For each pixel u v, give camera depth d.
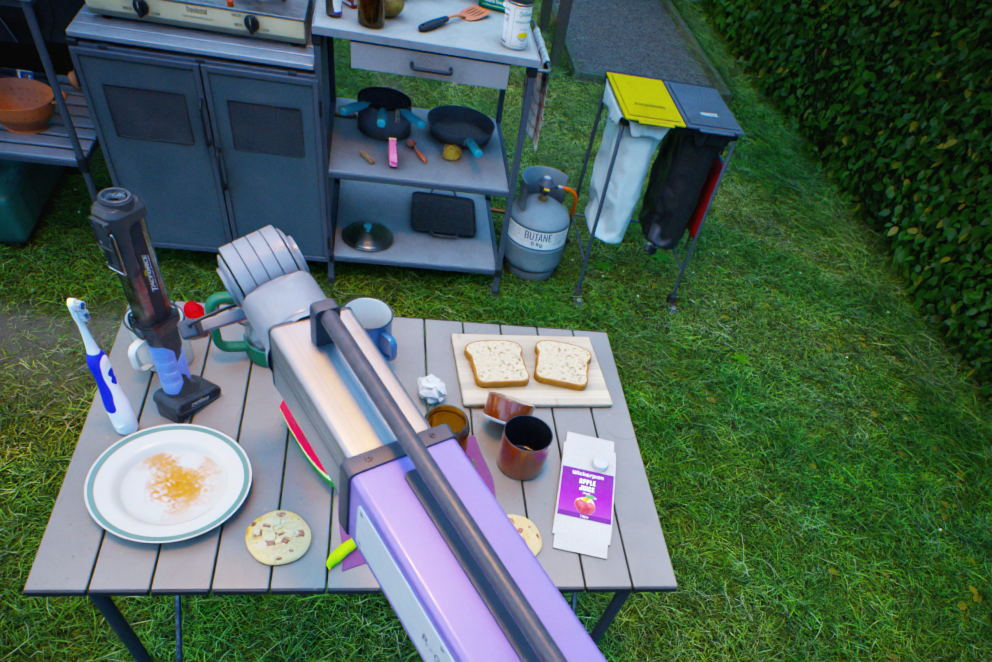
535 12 4.363
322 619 1.621
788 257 3.044
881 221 3.060
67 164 1.945
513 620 0.450
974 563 2.104
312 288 0.579
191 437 0.988
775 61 3.959
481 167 2.211
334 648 1.574
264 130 1.918
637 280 2.713
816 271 2.971
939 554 2.104
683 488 2.075
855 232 3.305
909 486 2.247
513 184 2.137
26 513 1.641
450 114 2.353
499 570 0.436
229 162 1.983
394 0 1.793
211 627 1.562
